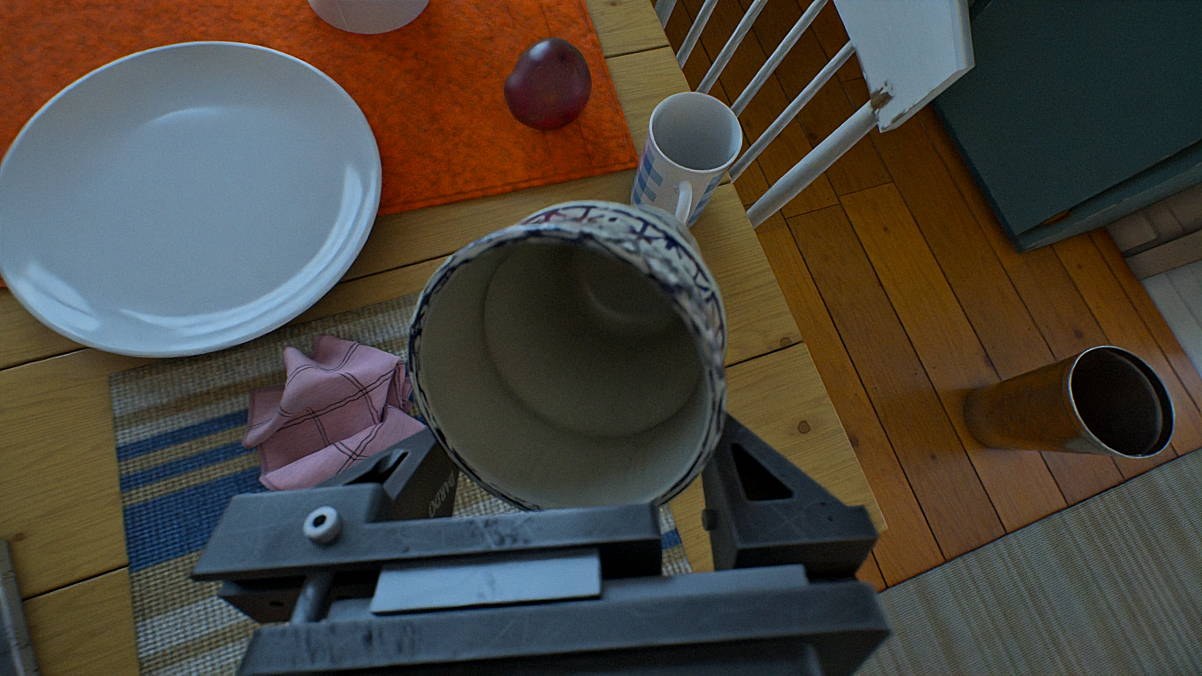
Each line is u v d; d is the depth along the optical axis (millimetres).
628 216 133
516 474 141
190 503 385
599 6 563
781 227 1393
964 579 1174
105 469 387
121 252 419
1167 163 1047
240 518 99
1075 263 1462
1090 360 1096
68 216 422
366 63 506
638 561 96
